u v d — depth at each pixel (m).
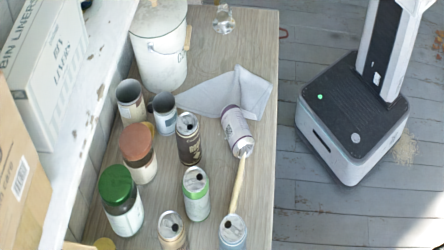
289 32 2.638
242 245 0.825
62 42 0.550
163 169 1.053
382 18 1.723
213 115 1.136
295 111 2.275
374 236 1.841
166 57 1.093
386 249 1.797
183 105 1.164
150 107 1.146
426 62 2.486
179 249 0.851
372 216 1.905
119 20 0.688
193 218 0.945
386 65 1.821
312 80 2.037
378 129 1.857
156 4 1.066
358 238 1.842
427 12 2.802
